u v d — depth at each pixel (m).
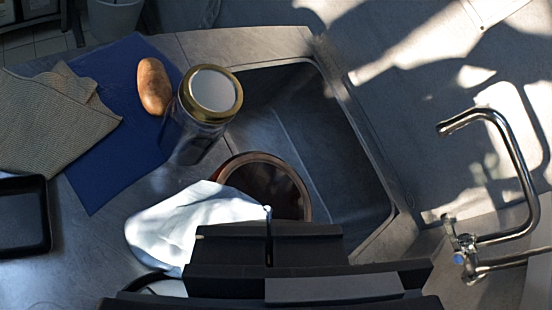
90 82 0.357
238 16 0.981
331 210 0.811
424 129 0.632
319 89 0.699
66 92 0.338
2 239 0.248
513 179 0.499
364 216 0.713
